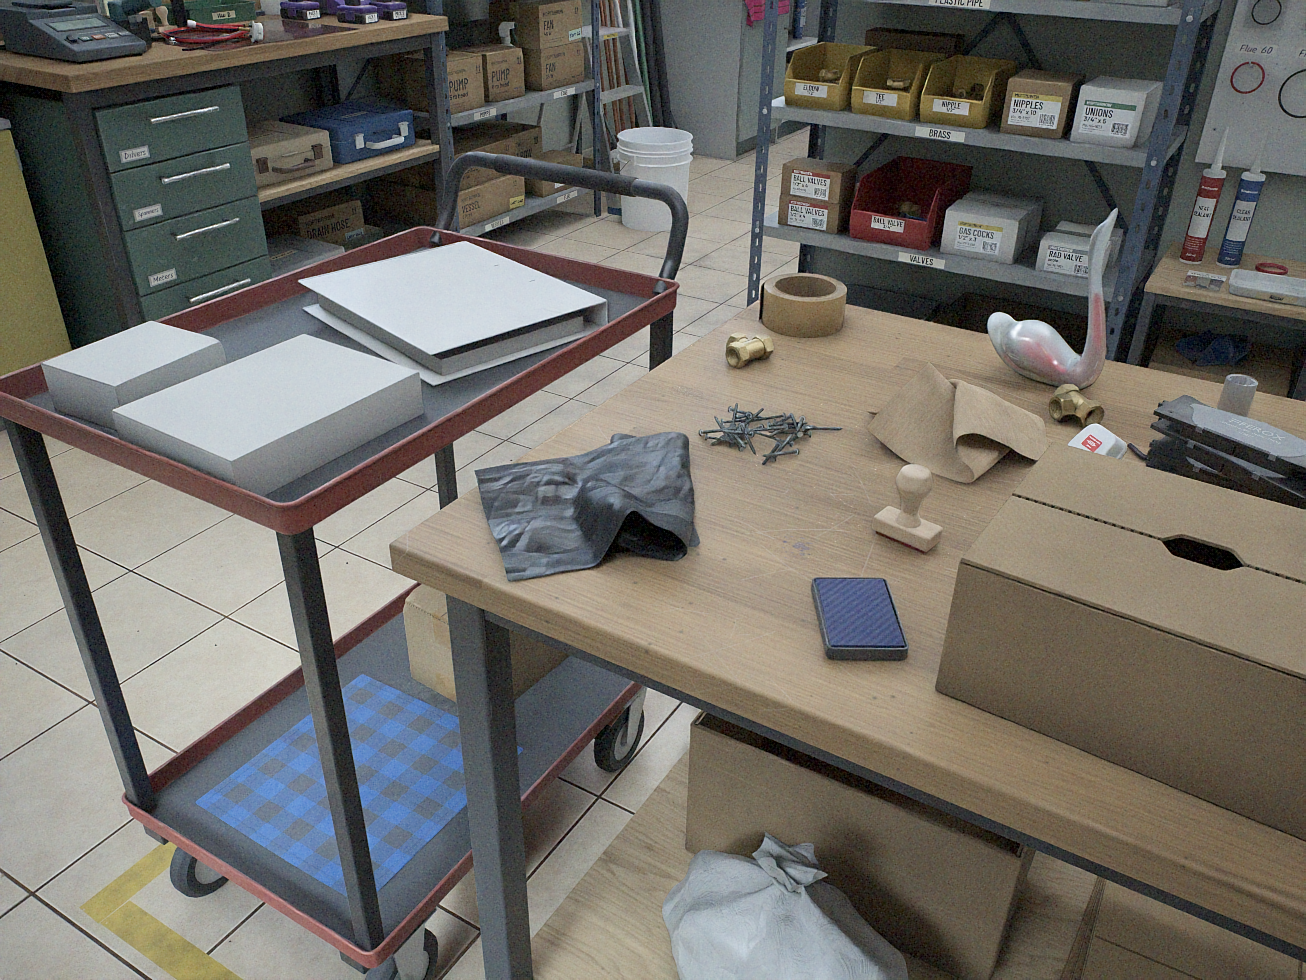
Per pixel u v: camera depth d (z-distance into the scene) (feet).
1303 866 2.063
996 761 2.292
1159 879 2.115
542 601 2.760
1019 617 2.270
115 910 5.096
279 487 3.344
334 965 4.861
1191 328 9.258
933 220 8.904
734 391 3.863
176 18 9.928
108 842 5.443
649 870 4.533
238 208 9.636
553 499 3.168
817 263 10.843
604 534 2.898
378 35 10.381
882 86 9.184
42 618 7.019
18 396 3.851
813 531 3.066
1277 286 7.993
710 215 15.130
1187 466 3.008
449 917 5.088
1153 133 7.601
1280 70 8.053
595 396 10.012
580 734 5.271
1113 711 2.236
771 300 4.306
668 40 17.563
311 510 3.156
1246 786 2.135
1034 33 8.909
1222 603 2.160
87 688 6.437
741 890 3.770
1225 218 8.761
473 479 8.653
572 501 3.165
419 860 4.598
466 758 3.424
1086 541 2.350
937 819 4.780
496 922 3.780
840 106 8.831
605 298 4.823
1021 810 2.221
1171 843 2.107
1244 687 2.052
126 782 4.685
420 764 5.072
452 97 12.024
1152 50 8.521
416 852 4.625
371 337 4.360
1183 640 2.083
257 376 3.667
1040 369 3.885
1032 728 2.370
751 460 3.422
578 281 5.010
